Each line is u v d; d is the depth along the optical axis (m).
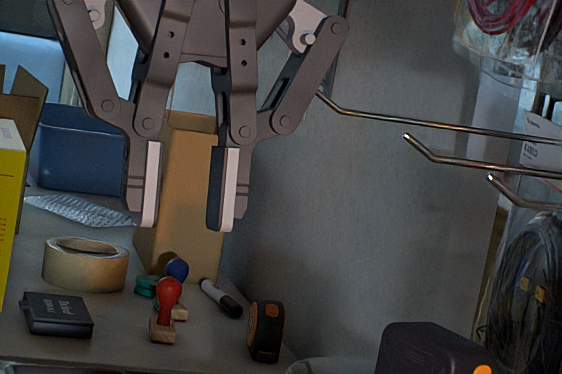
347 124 1.668
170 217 1.930
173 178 1.919
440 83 1.415
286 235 1.843
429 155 0.797
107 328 1.670
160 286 1.651
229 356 1.645
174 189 1.923
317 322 1.683
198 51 0.596
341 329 1.601
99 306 1.759
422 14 1.484
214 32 0.597
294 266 1.794
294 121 0.610
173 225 1.934
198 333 1.717
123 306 1.778
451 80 1.390
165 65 0.585
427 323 0.864
